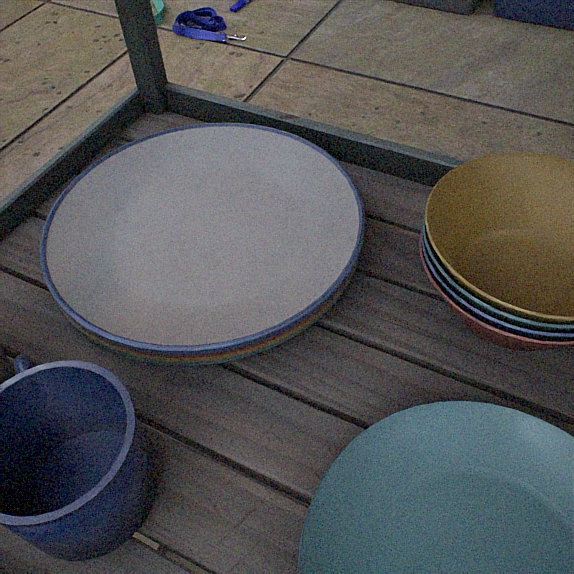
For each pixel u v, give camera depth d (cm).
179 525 34.6
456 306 36.8
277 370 41.2
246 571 32.9
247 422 38.7
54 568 33.4
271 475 36.4
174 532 34.4
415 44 114.8
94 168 51.0
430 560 31.3
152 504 34.9
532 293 41.0
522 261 42.9
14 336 43.8
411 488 33.7
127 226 48.2
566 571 30.7
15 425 33.6
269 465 36.8
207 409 39.4
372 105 102.3
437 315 43.7
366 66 110.3
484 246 43.7
